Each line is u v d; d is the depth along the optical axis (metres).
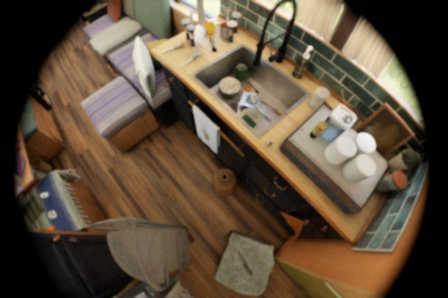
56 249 0.762
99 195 1.726
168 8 1.511
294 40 1.009
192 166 1.846
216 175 1.520
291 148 0.862
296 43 1.013
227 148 1.357
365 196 0.789
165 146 1.915
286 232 1.649
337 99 1.038
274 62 1.130
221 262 1.453
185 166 1.845
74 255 0.854
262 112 1.232
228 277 1.412
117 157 1.864
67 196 1.245
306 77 1.094
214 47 1.125
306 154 0.853
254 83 1.316
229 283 1.398
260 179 1.227
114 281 0.993
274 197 1.244
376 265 0.566
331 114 0.757
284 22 0.973
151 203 1.714
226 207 1.716
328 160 0.835
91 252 1.018
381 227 0.696
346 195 0.790
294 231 1.395
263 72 1.201
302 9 0.820
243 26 1.217
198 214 1.689
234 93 1.187
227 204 1.725
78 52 2.441
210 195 1.751
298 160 0.846
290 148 0.862
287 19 0.941
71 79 2.243
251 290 1.360
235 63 1.266
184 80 1.068
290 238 1.600
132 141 1.789
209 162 1.864
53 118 2.026
